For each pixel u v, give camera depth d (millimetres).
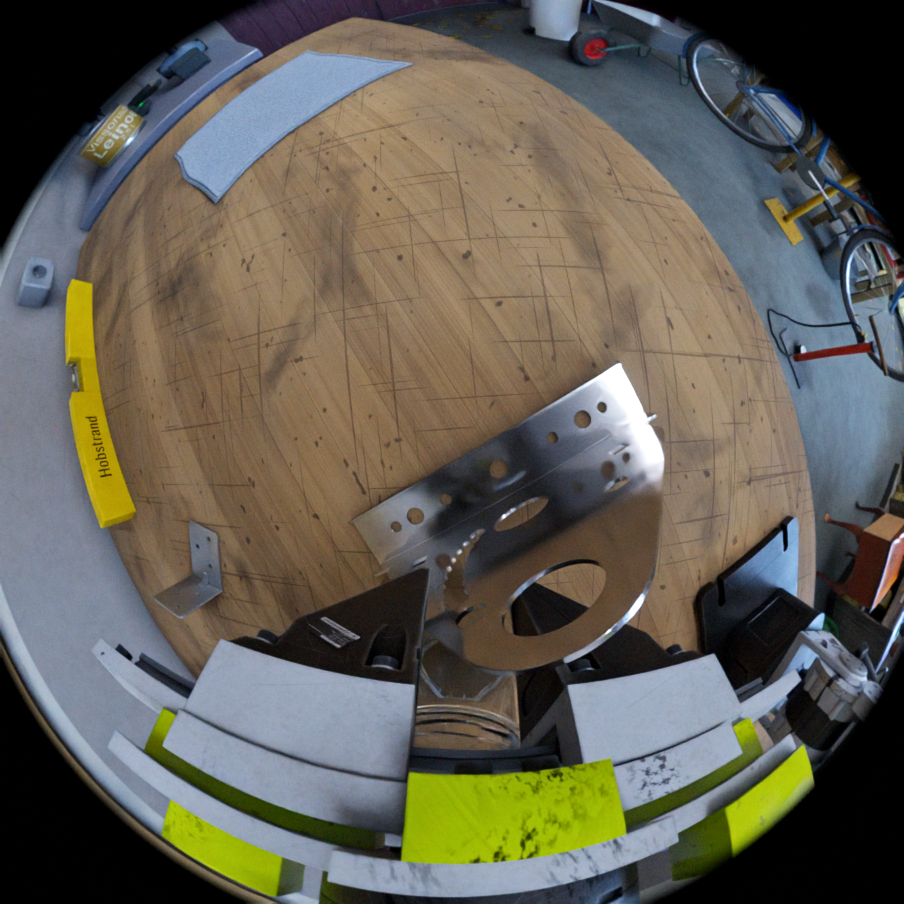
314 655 56
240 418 217
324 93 177
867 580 470
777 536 174
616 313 185
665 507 194
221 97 184
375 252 196
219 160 195
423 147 183
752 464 182
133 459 237
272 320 207
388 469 209
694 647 200
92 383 226
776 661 120
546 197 180
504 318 193
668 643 202
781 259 833
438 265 193
